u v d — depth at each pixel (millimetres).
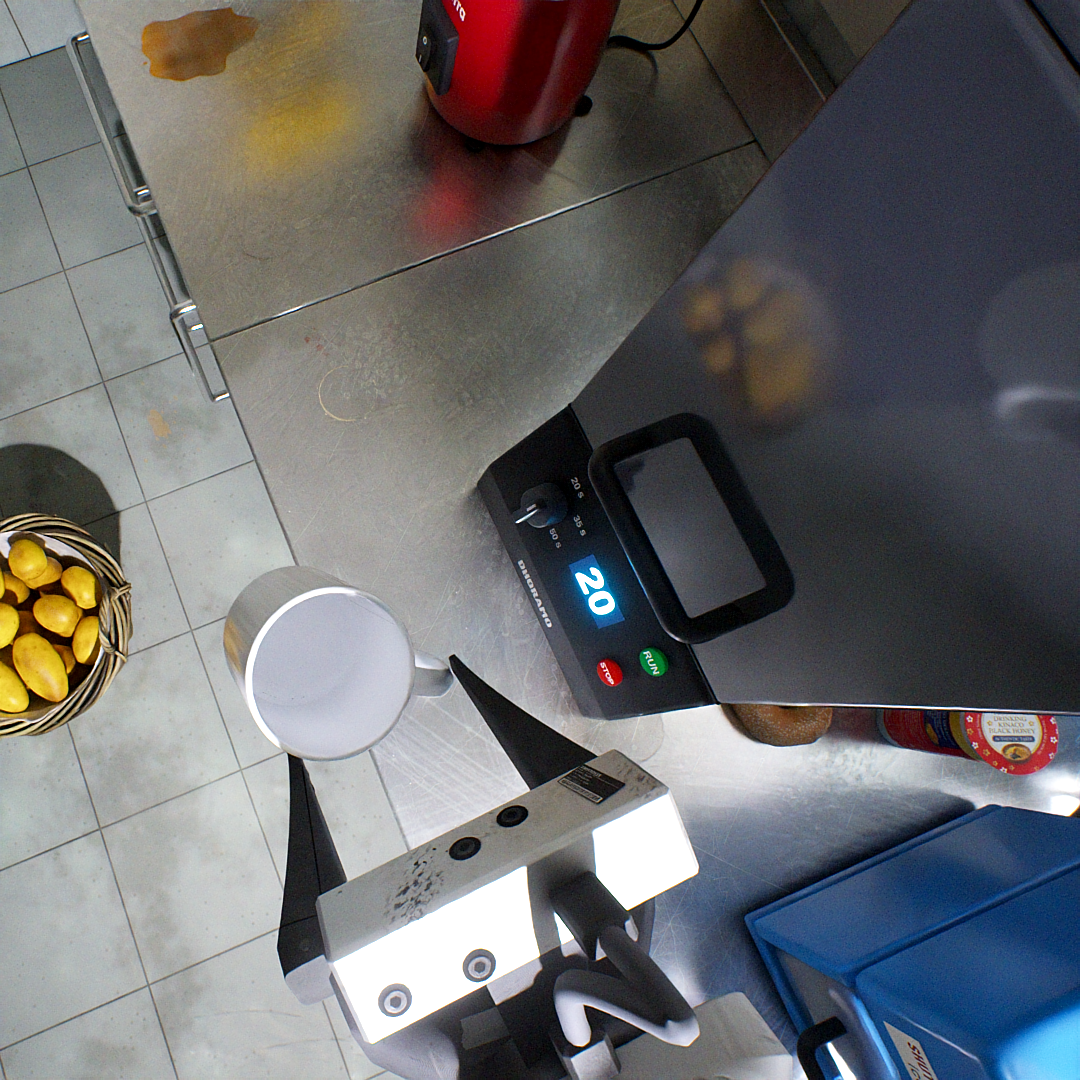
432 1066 234
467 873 174
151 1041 1387
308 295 770
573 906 164
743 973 632
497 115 752
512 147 807
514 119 755
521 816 186
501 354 755
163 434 1643
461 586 704
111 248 1743
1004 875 540
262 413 742
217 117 816
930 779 666
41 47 1845
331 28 841
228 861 1454
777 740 651
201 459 1631
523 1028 202
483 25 673
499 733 337
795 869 650
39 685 1198
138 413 1654
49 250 1742
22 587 1312
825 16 705
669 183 797
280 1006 1399
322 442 735
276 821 1469
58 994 1404
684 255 778
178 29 841
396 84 825
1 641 1204
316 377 750
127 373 1675
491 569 707
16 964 1415
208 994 1404
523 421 739
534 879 172
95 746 1501
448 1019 240
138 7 848
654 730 675
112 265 1733
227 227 787
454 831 192
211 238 784
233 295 770
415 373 751
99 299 1714
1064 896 492
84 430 1646
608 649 587
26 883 1446
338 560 710
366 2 849
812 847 654
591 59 716
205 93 823
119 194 1773
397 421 740
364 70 829
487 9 659
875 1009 486
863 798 662
